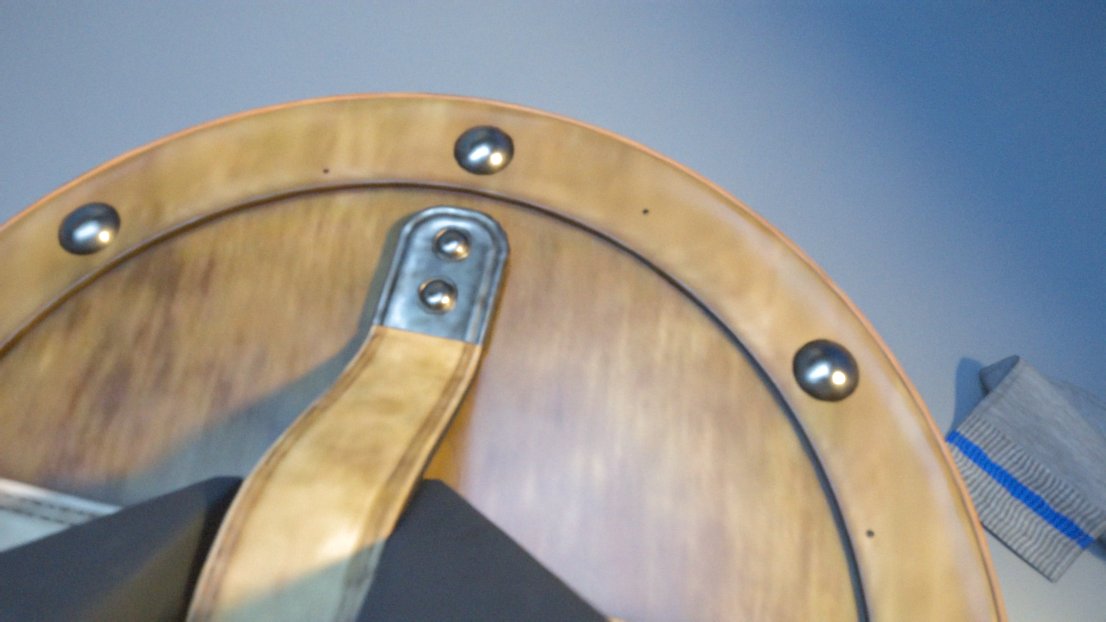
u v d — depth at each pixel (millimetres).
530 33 417
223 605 88
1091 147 387
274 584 88
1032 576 308
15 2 428
